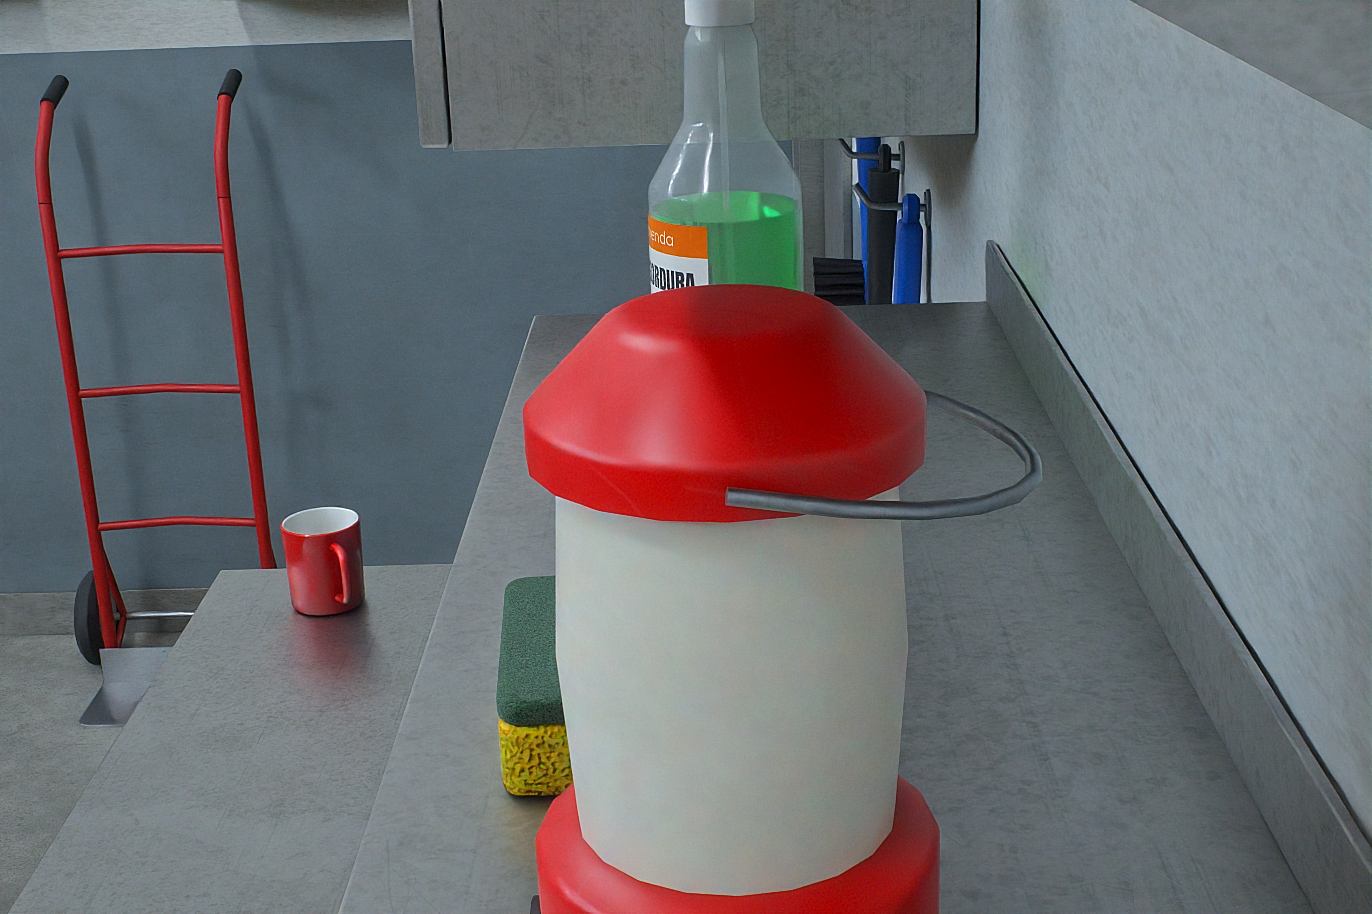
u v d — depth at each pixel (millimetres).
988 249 1053
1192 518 630
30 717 3773
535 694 554
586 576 390
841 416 371
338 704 1778
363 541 4067
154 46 3724
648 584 379
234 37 3716
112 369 3946
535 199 3814
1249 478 560
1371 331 450
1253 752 542
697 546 374
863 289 1816
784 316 387
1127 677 621
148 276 3879
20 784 3515
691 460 363
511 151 3783
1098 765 567
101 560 3818
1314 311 494
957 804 549
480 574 723
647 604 381
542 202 3816
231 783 1643
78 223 3844
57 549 4083
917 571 710
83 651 3907
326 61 3729
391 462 4006
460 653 657
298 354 3930
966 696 613
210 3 3695
